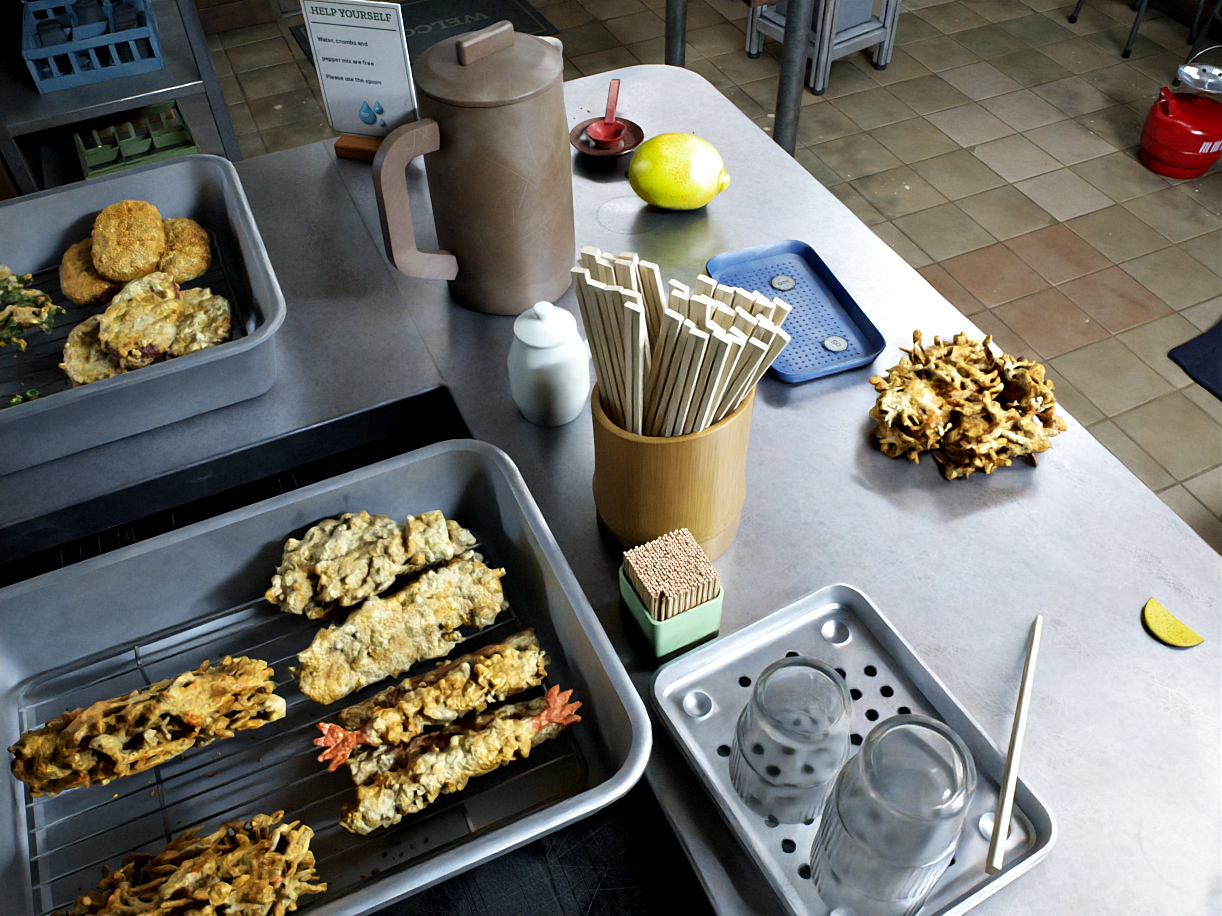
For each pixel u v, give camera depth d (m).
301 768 0.648
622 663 0.653
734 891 0.554
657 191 0.952
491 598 0.676
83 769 0.520
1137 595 0.680
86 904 0.493
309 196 1.020
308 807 0.606
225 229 0.960
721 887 0.556
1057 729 0.615
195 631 0.715
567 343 0.746
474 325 0.880
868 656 0.644
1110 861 0.560
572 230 0.874
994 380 0.796
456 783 0.590
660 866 0.604
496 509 0.741
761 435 0.786
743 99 3.044
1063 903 0.546
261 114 3.037
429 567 0.696
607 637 0.621
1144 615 0.665
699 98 1.140
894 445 0.767
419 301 0.904
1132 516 0.726
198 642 0.713
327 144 1.088
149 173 0.917
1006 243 2.539
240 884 0.474
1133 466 2.030
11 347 0.871
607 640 0.619
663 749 0.612
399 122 1.039
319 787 0.639
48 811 0.630
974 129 2.912
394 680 0.691
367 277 0.929
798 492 0.747
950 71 3.148
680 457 0.610
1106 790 0.589
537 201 0.809
